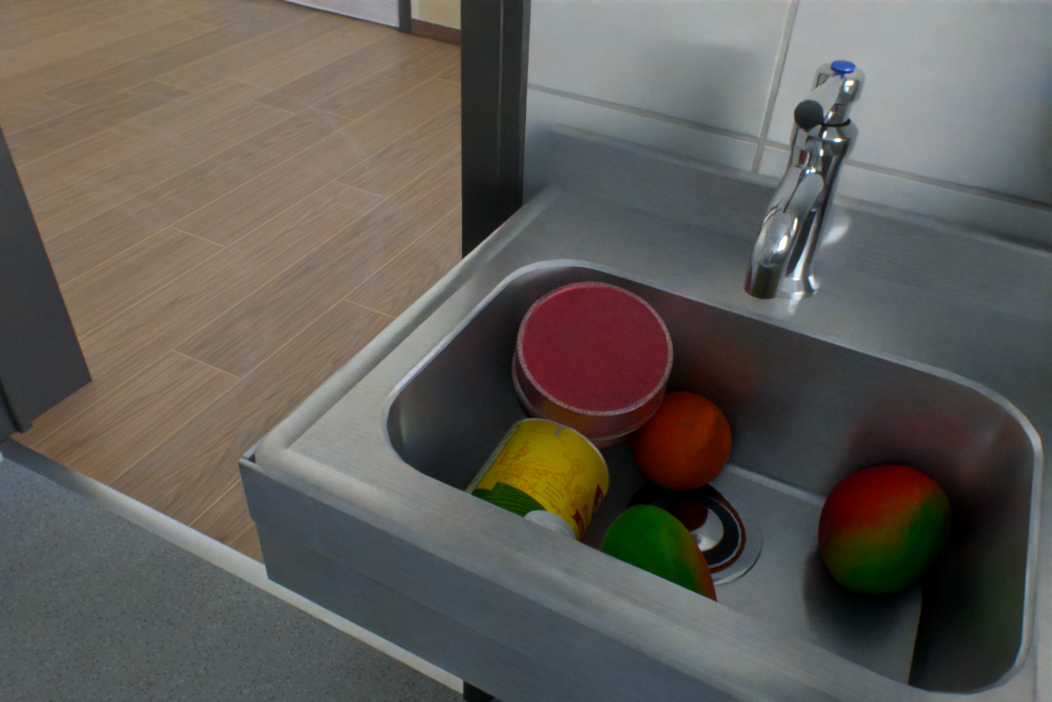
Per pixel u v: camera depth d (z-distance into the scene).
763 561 0.552
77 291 1.945
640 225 0.637
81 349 1.665
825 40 0.546
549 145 0.660
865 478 0.531
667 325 0.588
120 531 1.429
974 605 0.458
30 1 3.429
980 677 0.406
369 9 3.419
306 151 2.546
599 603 0.375
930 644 0.504
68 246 2.086
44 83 2.826
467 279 0.570
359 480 0.426
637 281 0.583
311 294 1.979
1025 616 0.386
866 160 0.574
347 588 0.457
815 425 0.571
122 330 1.843
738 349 0.571
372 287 2.013
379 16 3.415
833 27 0.540
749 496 0.595
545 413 0.538
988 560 0.467
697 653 0.358
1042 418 0.488
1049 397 0.502
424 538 0.399
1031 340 0.545
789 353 0.556
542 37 0.634
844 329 0.545
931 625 0.516
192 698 1.209
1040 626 0.380
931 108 0.539
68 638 1.274
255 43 3.214
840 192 0.593
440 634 0.438
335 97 2.865
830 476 0.584
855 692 0.350
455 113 2.813
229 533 1.434
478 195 0.725
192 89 2.855
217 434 1.613
